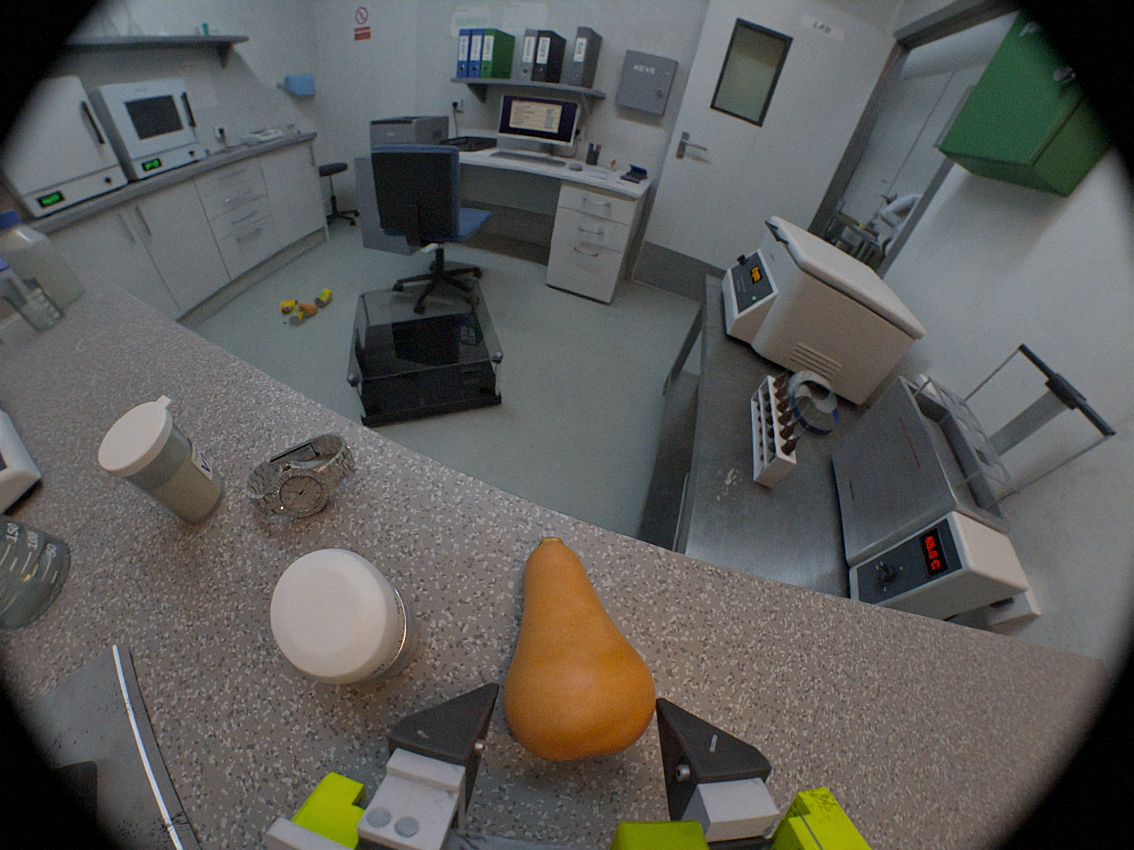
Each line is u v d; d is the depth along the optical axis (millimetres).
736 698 156
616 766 129
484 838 53
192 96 1077
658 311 2162
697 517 566
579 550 212
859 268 815
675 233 2014
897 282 848
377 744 118
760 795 60
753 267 980
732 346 924
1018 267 397
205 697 104
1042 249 339
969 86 1501
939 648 169
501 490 231
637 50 1373
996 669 151
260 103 1498
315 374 1423
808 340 799
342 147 2294
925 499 375
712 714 149
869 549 465
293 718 114
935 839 81
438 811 57
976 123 391
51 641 82
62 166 567
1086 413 207
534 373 1623
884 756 121
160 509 159
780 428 616
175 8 729
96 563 120
